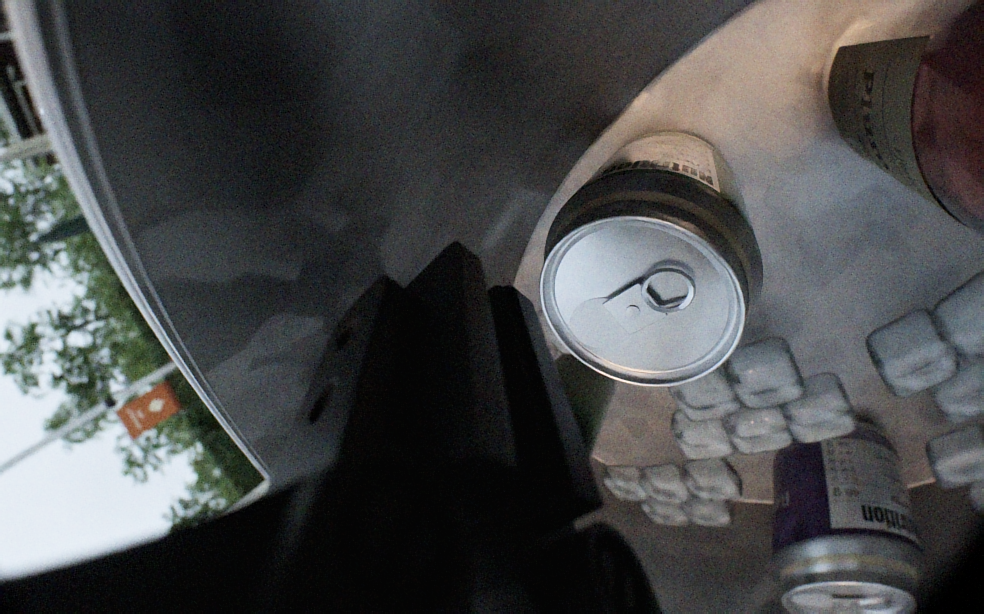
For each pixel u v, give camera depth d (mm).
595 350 98
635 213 75
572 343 101
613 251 83
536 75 72
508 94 72
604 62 91
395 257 103
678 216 73
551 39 62
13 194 12671
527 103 83
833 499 87
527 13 50
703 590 129
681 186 78
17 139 4033
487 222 145
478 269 54
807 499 96
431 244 117
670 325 80
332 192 59
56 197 14626
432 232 110
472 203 117
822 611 70
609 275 86
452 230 122
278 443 115
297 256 66
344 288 93
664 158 95
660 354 85
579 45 72
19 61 3444
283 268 66
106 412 14348
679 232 73
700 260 71
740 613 107
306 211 58
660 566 152
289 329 85
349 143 51
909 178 55
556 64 74
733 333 70
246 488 4480
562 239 88
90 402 13519
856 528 71
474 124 74
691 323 77
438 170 81
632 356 90
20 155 3047
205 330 60
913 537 58
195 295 51
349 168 57
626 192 83
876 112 61
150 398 2271
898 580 50
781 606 98
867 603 57
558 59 72
